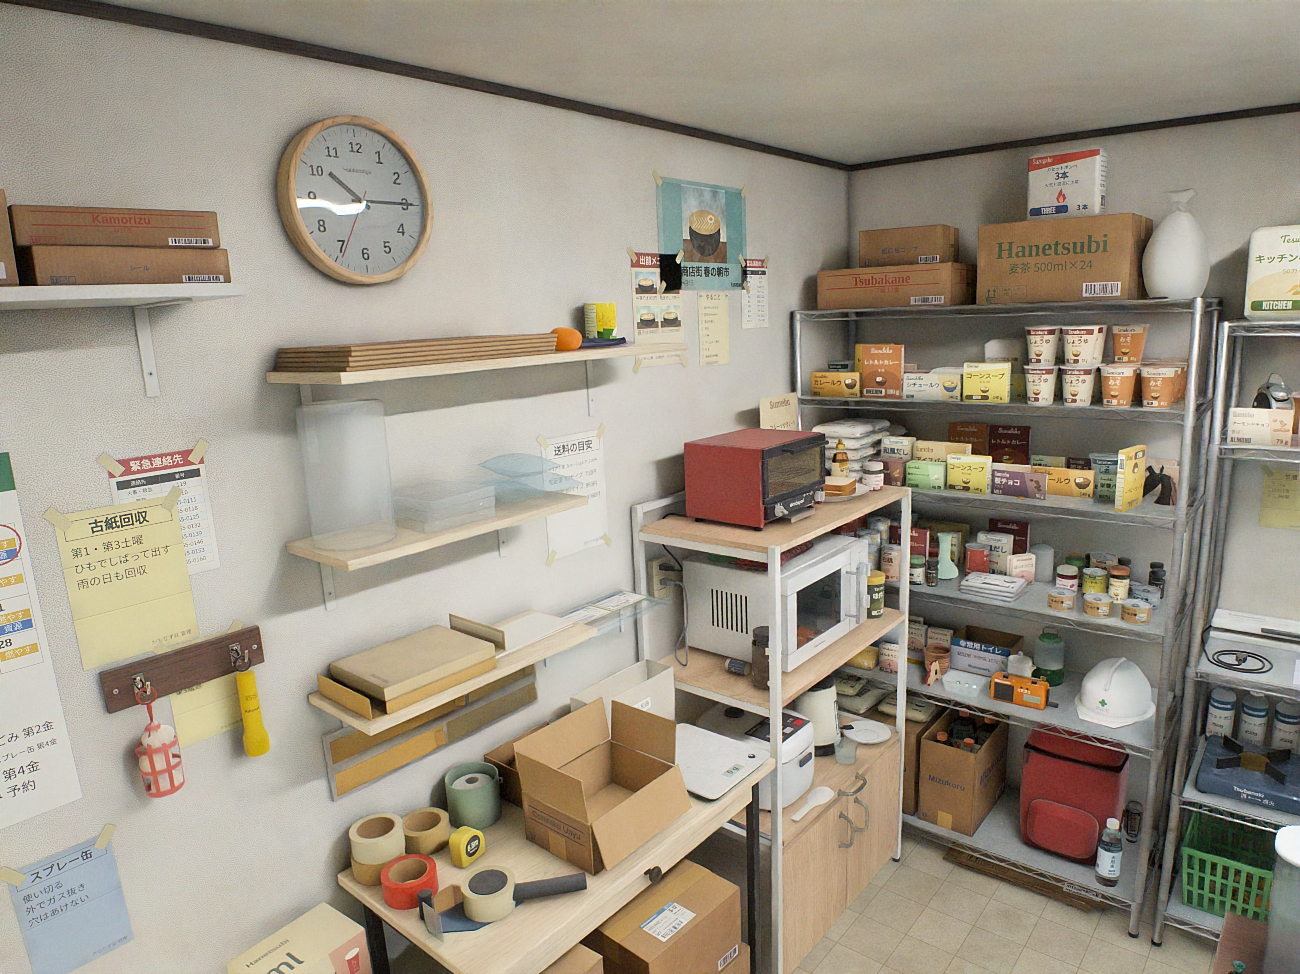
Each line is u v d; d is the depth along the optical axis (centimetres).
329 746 160.3
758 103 201.7
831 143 254.2
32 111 113.7
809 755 228.0
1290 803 207.8
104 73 120.0
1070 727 254.0
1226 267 228.3
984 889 261.9
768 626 213.1
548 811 165.9
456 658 157.8
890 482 264.8
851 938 244.4
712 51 159.6
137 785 134.2
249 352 141.8
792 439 215.5
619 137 205.5
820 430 276.1
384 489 165.2
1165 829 263.0
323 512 155.6
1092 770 245.1
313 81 145.0
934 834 273.6
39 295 97.9
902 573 257.1
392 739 171.4
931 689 312.9
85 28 117.3
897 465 262.1
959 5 138.0
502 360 152.0
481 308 178.9
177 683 136.5
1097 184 222.0
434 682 153.9
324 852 162.4
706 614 231.7
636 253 214.5
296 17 130.1
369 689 149.3
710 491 215.6
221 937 147.4
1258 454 231.7
